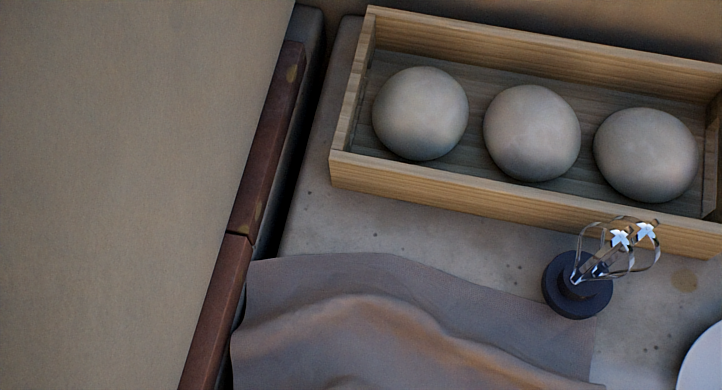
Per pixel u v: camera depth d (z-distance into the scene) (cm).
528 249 68.5
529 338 65.1
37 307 34.0
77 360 39.4
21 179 30.6
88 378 41.3
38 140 31.3
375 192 70.0
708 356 63.2
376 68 75.6
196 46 48.1
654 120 66.6
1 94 28.0
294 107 75.3
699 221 61.9
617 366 64.1
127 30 37.7
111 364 44.3
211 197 58.2
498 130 67.8
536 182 70.2
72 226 35.9
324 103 75.1
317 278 67.6
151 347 50.9
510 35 69.5
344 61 76.9
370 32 70.0
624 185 67.0
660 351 64.5
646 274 67.3
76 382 39.8
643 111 67.7
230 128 59.7
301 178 71.9
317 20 79.3
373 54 75.5
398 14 70.7
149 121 42.8
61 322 36.7
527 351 64.6
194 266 57.3
